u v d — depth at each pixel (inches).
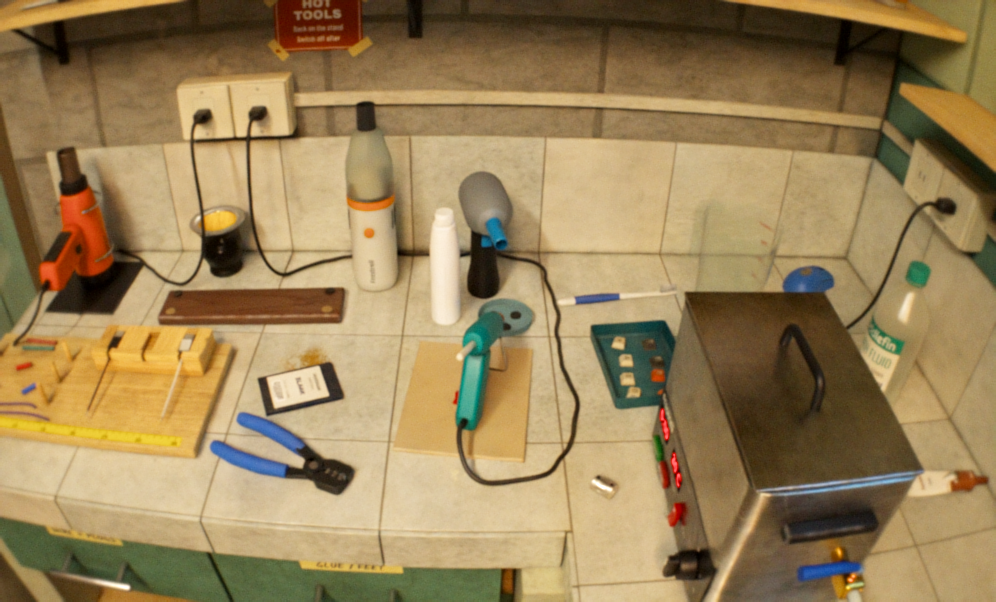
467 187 39.12
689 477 26.10
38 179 42.91
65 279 37.15
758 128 42.39
